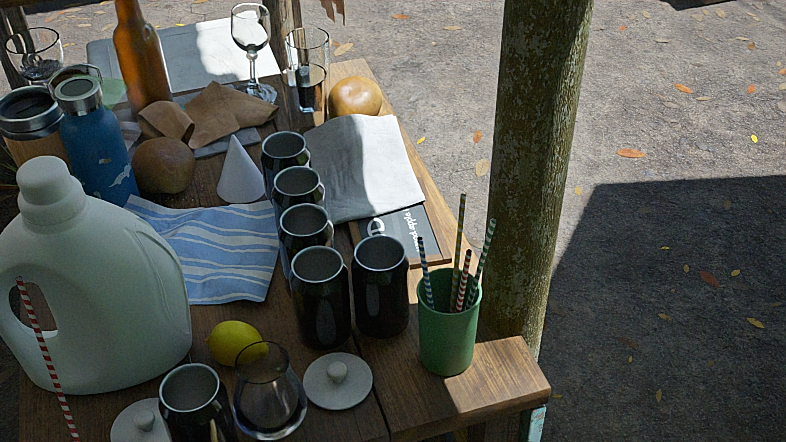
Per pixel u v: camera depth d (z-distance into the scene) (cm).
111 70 182.1
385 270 92.0
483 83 301.8
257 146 127.9
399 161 119.7
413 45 322.0
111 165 107.5
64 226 80.5
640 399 200.5
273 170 107.6
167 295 89.3
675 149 271.6
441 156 271.0
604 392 202.1
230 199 118.2
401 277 93.2
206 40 191.1
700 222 245.9
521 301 95.8
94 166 106.4
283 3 231.8
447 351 92.1
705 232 242.7
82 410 92.9
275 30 236.6
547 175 83.4
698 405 198.9
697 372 206.0
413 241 110.9
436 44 322.3
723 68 306.5
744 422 195.3
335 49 320.8
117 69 182.7
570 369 207.4
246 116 130.0
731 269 231.6
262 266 108.2
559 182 85.1
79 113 102.4
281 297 104.9
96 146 104.7
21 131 104.8
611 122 283.1
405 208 115.8
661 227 244.6
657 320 218.5
